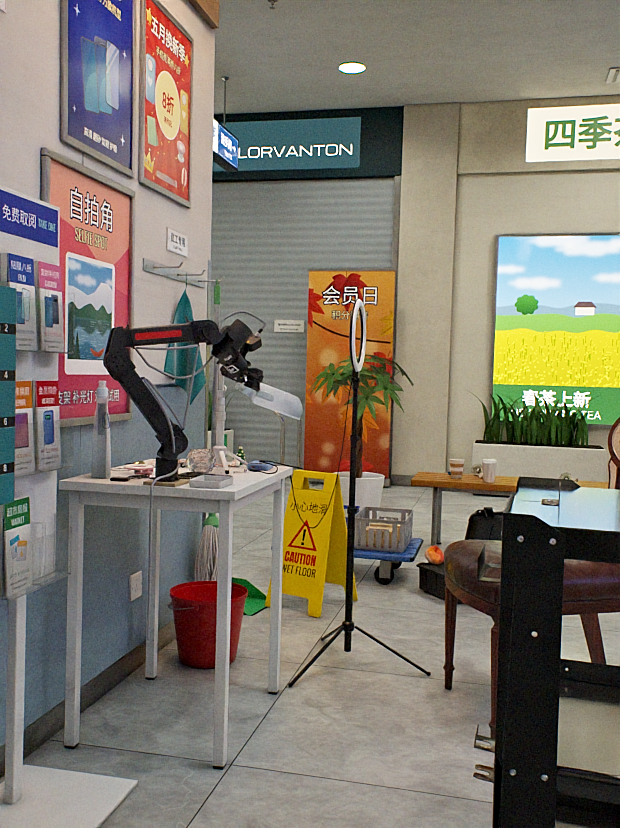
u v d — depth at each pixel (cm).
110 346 215.5
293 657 310.1
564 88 720.3
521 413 735.1
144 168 283.3
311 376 782.8
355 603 384.2
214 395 336.0
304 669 285.5
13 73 210.0
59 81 230.9
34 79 219.1
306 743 239.6
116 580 275.9
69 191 236.5
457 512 645.1
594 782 122.2
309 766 226.0
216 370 335.6
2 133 206.3
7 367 162.9
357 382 296.3
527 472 725.0
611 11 569.8
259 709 262.3
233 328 228.4
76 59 237.9
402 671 299.0
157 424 221.9
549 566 122.5
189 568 340.2
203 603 290.8
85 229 246.0
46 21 223.8
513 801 125.4
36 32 219.4
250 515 605.9
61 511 239.8
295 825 197.1
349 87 729.6
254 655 311.1
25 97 215.3
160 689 276.4
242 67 689.2
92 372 253.2
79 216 242.4
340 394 777.2
